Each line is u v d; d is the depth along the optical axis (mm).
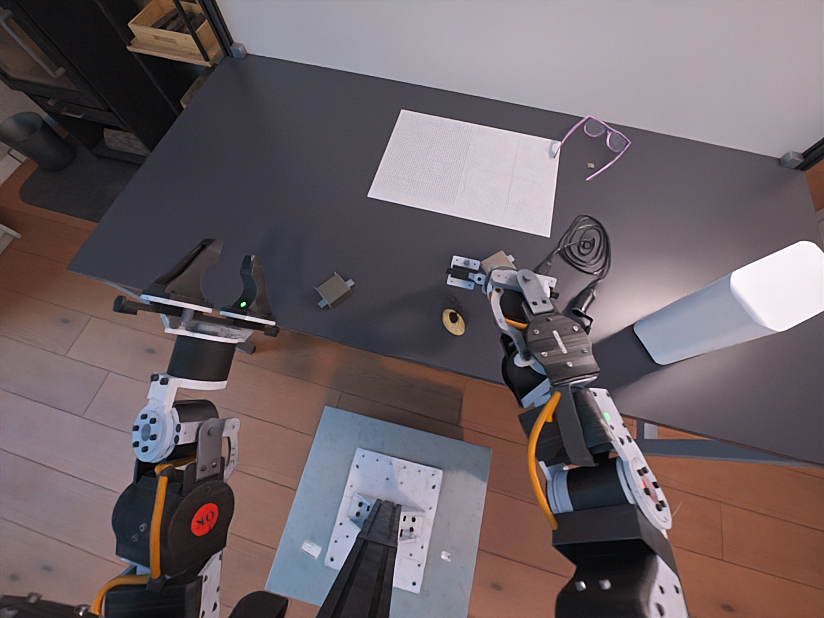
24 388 1307
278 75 901
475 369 608
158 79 1492
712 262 705
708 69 699
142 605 278
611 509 259
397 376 1358
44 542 1116
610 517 255
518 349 335
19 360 1349
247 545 1129
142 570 292
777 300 433
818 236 737
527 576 1112
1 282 1479
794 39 618
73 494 1173
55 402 1290
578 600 216
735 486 1227
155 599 280
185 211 726
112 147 1702
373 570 377
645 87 762
